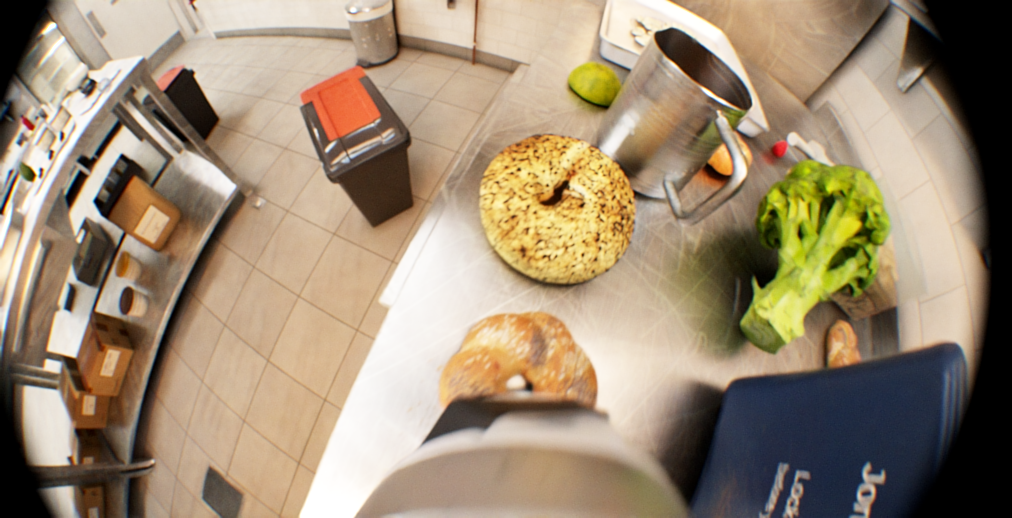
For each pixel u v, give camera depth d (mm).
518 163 182
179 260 844
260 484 747
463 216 210
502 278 196
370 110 770
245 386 889
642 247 212
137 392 612
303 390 920
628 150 205
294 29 1677
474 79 1551
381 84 1500
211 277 1028
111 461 390
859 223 106
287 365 946
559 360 150
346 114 762
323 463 143
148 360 676
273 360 945
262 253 1094
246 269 1061
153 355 703
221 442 780
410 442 154
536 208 172
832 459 52
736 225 231
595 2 389
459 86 1519
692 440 160
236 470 748
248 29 1720
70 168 246
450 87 1511
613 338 186
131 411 571
